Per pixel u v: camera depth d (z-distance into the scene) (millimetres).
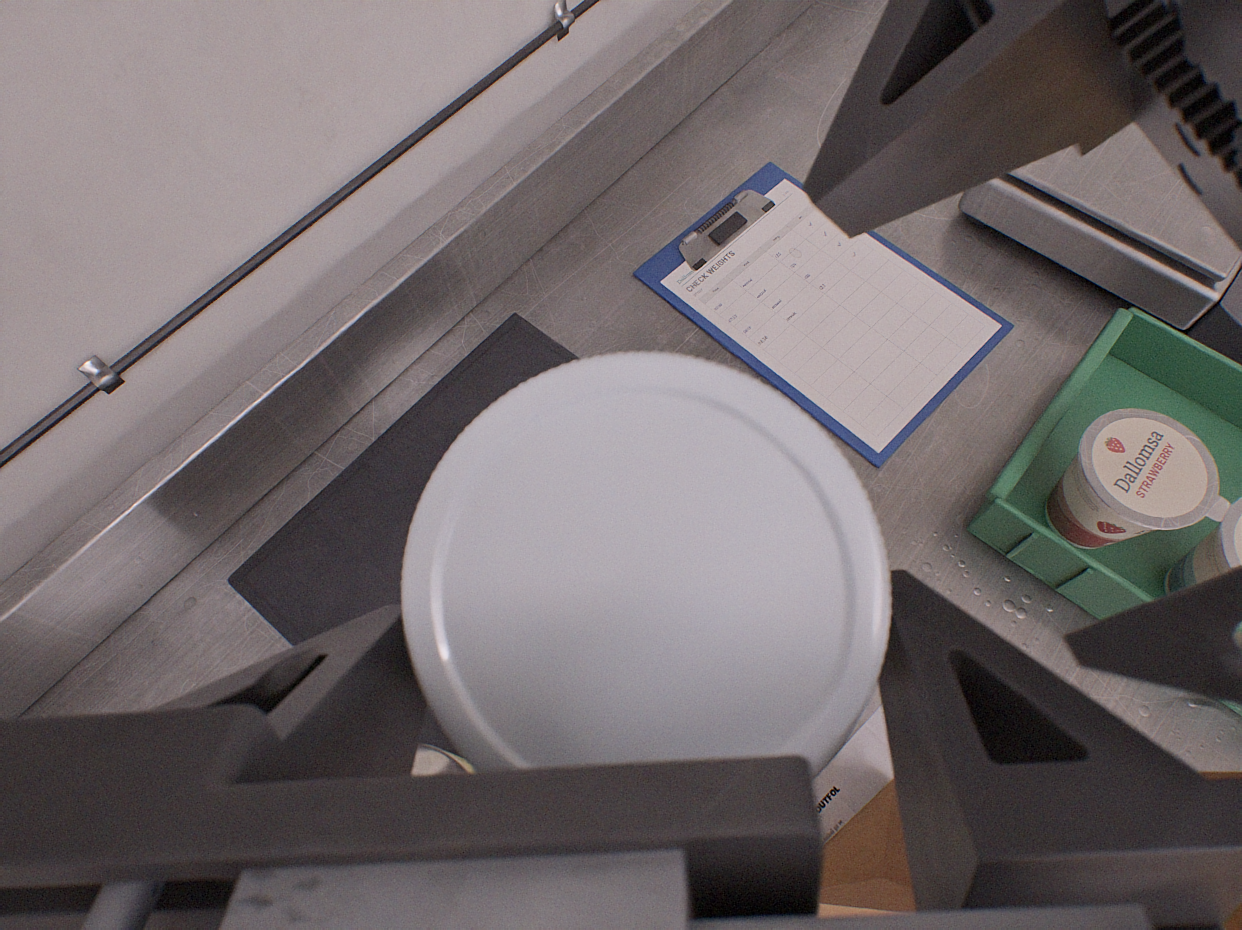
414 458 552
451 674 115
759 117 688
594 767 72
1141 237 547
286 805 73
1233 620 81
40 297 413
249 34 417
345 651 110
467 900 67
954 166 129
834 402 560
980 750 95
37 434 441
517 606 114
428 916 66
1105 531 466
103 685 491
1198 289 541
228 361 539
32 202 382
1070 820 88
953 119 118
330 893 68
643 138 653
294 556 523
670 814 68
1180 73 113
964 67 111
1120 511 434
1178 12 122
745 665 110
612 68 681
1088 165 573
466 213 544
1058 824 87
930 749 101
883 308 593
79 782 77
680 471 111
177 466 466
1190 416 547
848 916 67
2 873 72
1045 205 574
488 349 590
